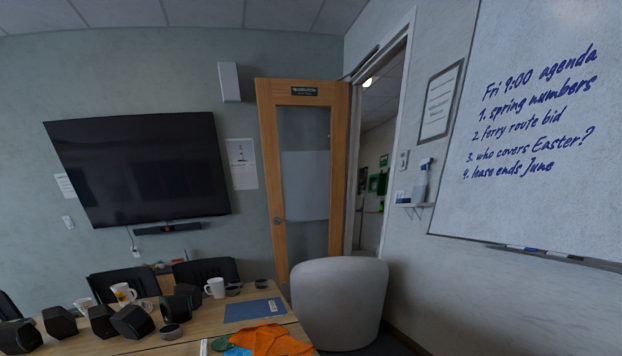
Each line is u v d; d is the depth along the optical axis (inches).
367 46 64.36
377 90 114.89
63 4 48.61
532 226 37.11
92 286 56.77
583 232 31.25
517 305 42.47
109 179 76.81
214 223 96.20
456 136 45.87
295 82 72.36
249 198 94.40
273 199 90.56
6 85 59.12
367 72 69.62
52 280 91.13
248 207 96.20
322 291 64.20
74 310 43.91
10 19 48.82
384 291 70.20
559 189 32.68
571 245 32.86
